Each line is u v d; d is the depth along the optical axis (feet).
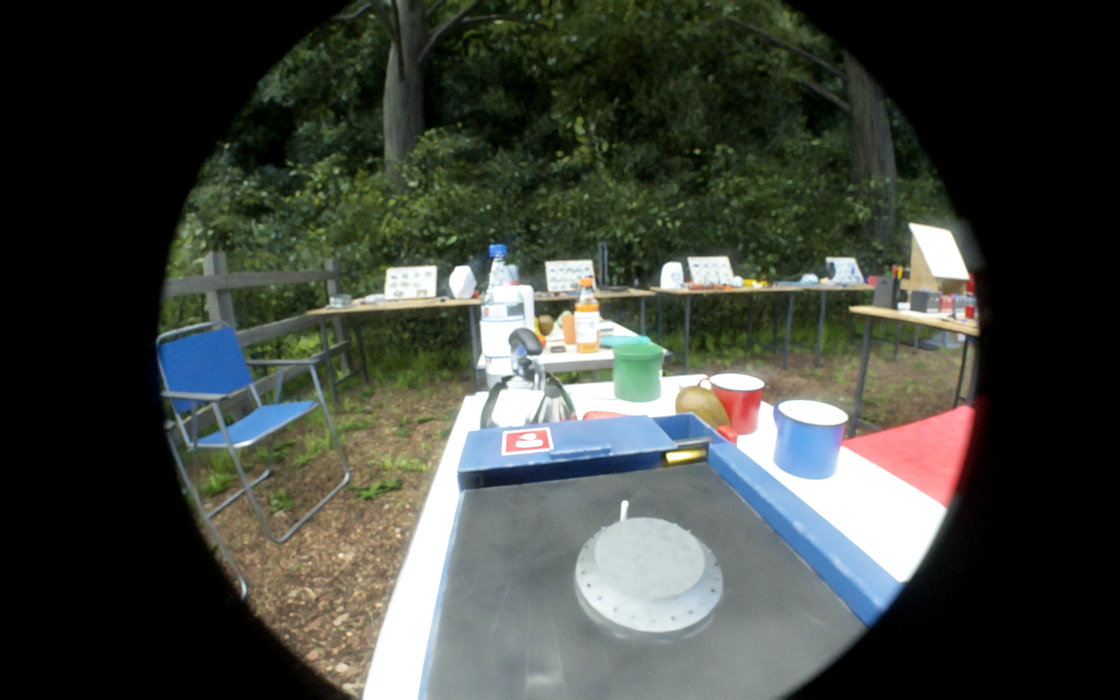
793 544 0.760
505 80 21.242
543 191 12.873
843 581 0.605
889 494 1.226
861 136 13.907
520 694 0.488
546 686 0.502
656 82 16.509
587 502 0.979
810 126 23.540
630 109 21.183
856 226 15.138
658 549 0.709
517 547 0.819
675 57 17.394
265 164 21.064
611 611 0.607
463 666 0.534
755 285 10.238
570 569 0.750
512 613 0.642
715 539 0.811
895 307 4.848
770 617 0.591
